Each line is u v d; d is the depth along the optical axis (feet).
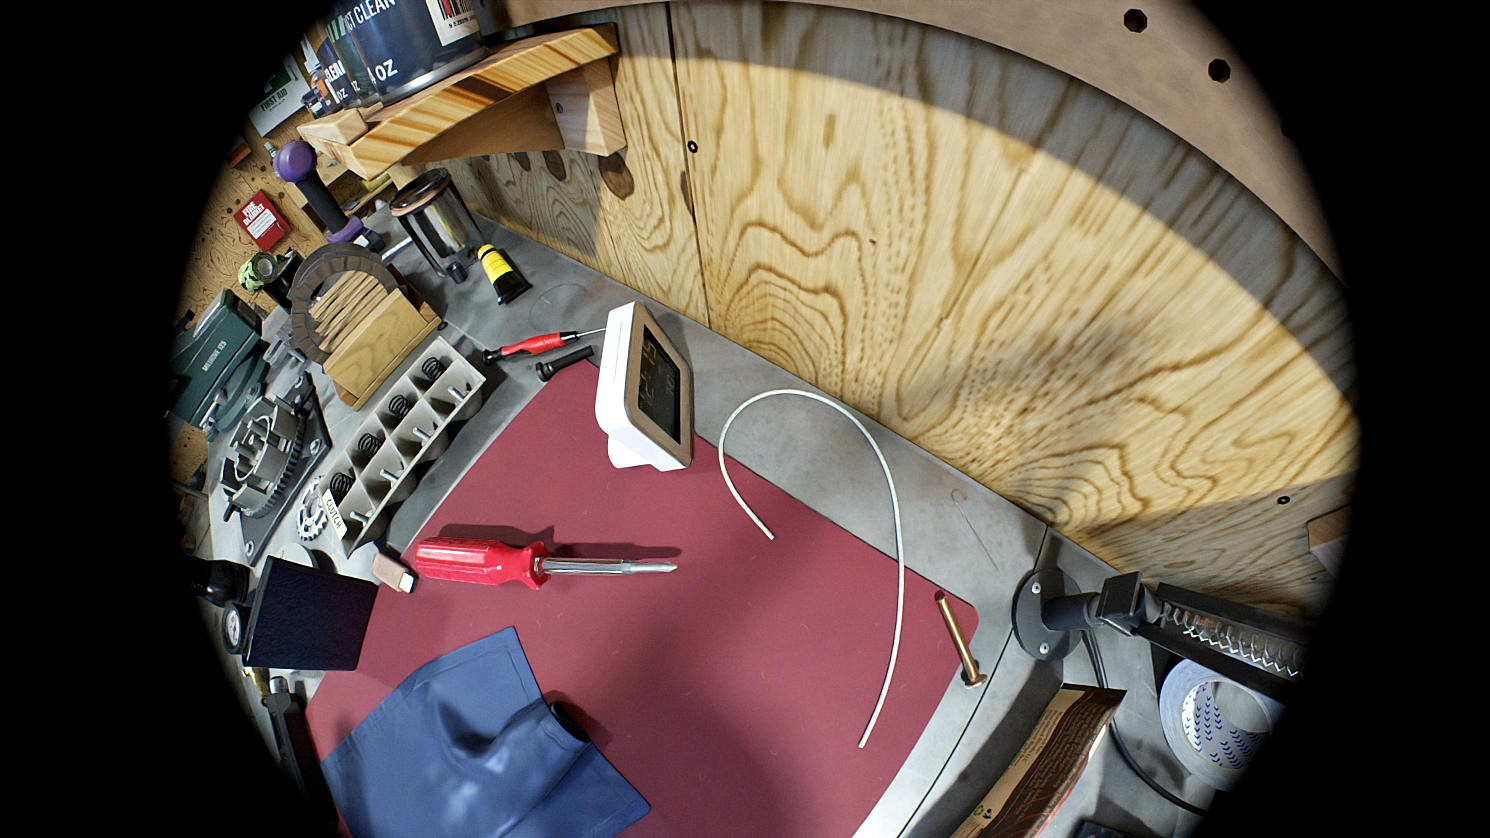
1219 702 0.501
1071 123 0.282
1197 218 0.248
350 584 0.592
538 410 0.940
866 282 0.663
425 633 0.647
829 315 0.789
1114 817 0.425
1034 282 0.461
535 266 1.246
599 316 1.113
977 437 0.786
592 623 0.700
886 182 0.490
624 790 0.532
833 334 0.828
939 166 0.425
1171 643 0.339
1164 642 0.353
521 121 0.585
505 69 0.374
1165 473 0.497
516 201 1.205
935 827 0.496
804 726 0.613
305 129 0.539
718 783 0.554
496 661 0.638
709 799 0.536
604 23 0.444
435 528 0.774
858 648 0.687
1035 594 0.713
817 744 0.595
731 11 0.376
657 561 0.770
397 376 1.017
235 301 0.864
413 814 0.412
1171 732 0.483
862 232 0.584
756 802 0.535
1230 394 0.330
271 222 3.601
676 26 0.427
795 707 0.632
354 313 0.906
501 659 0.642
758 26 0.382
